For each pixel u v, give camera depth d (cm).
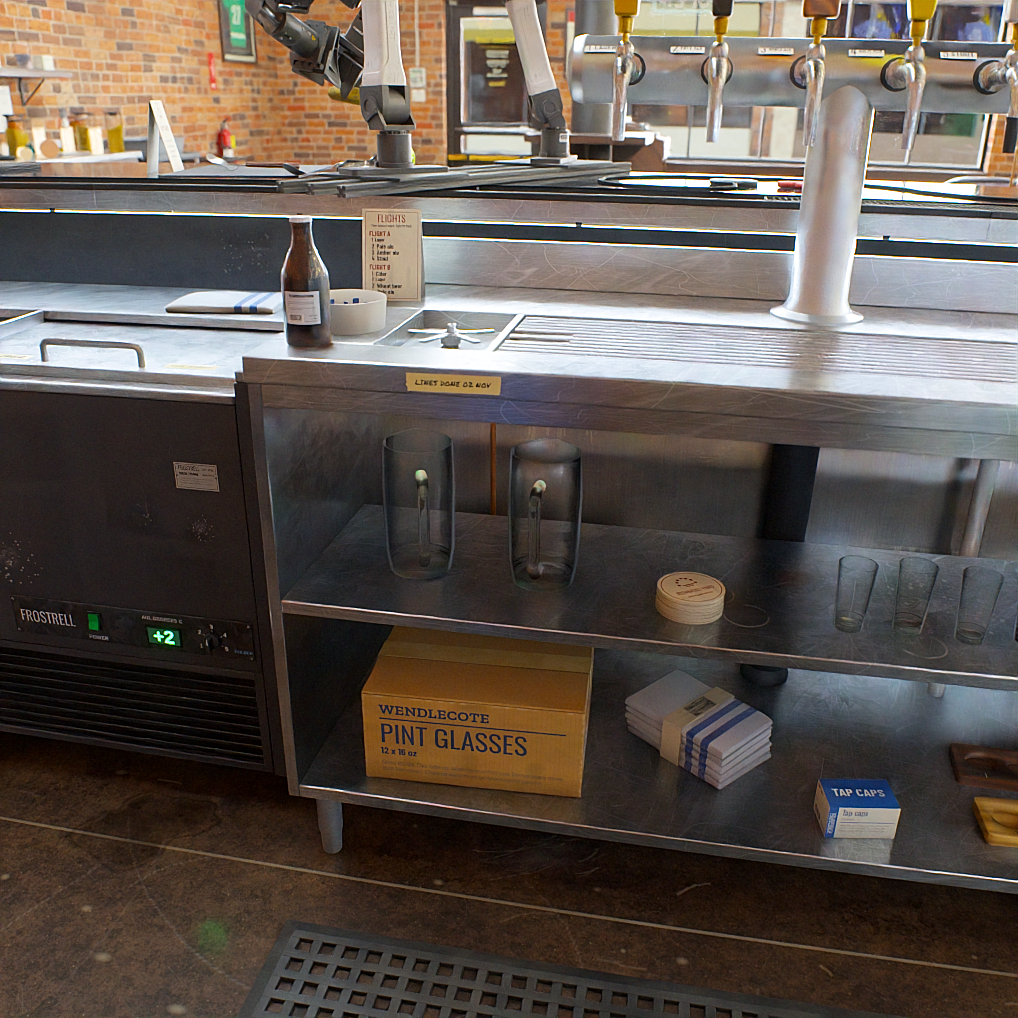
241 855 166.2
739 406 118.0
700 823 150.1
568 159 214.3
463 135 943.6
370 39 166.1
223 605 161.4
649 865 165.5
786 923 153.6
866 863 142.3
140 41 706.4
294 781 157.3
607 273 172.5
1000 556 178.8
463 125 939.2
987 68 131.4
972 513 167.2
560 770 153.6
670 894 159.3
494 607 142.7
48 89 611.3
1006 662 129.8
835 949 148.7
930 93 137.6
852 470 177.9
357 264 209.6
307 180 166.4
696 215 166.9
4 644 174.8
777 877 163.0
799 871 164.3
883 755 166.2
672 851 168.6
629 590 148.2
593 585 149.6
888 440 117.3
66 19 621.1
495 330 157.1
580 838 171.5
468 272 177.2
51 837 169.1
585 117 521.4
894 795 156.4
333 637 168.4
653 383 118.9
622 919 154.2
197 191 182.3
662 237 195.2
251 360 128.1
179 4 753.3
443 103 922.8
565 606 143.2
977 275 160.7
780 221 164.6
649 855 167.7
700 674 189.7
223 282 217.1
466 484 194.1
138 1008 137.0
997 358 134.2
